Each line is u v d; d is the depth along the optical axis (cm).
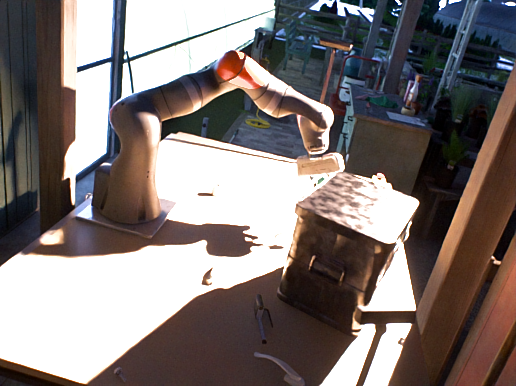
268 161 261.9
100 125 384.6
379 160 360.3
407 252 357.9
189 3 610.4
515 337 127.2
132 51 434.4
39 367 111.7
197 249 169.5
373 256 131.1
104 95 379.4
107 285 142.7
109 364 116.3
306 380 123.5
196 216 191.0
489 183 162.8
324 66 862.4
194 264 160.8
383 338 144.4
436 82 835.0
